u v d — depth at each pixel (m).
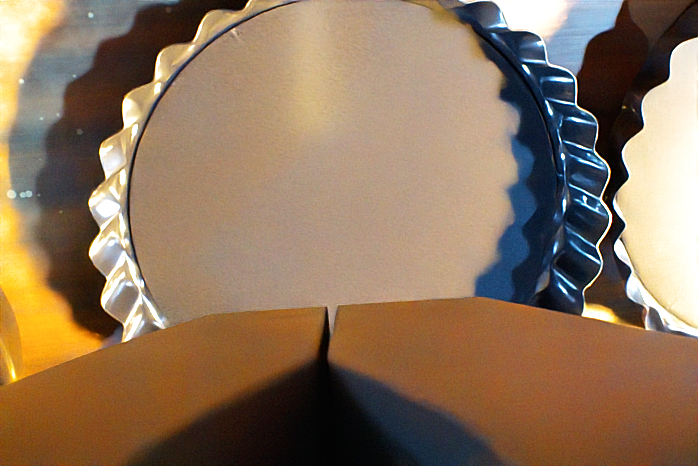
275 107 0.222
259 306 0.240
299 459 0.066
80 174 0.223
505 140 0.233
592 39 0.228
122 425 0.052
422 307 0.085
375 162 0.230
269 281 0.238
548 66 0.210
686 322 0.258
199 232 0.231
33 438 0.051
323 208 0.233
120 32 0.213
